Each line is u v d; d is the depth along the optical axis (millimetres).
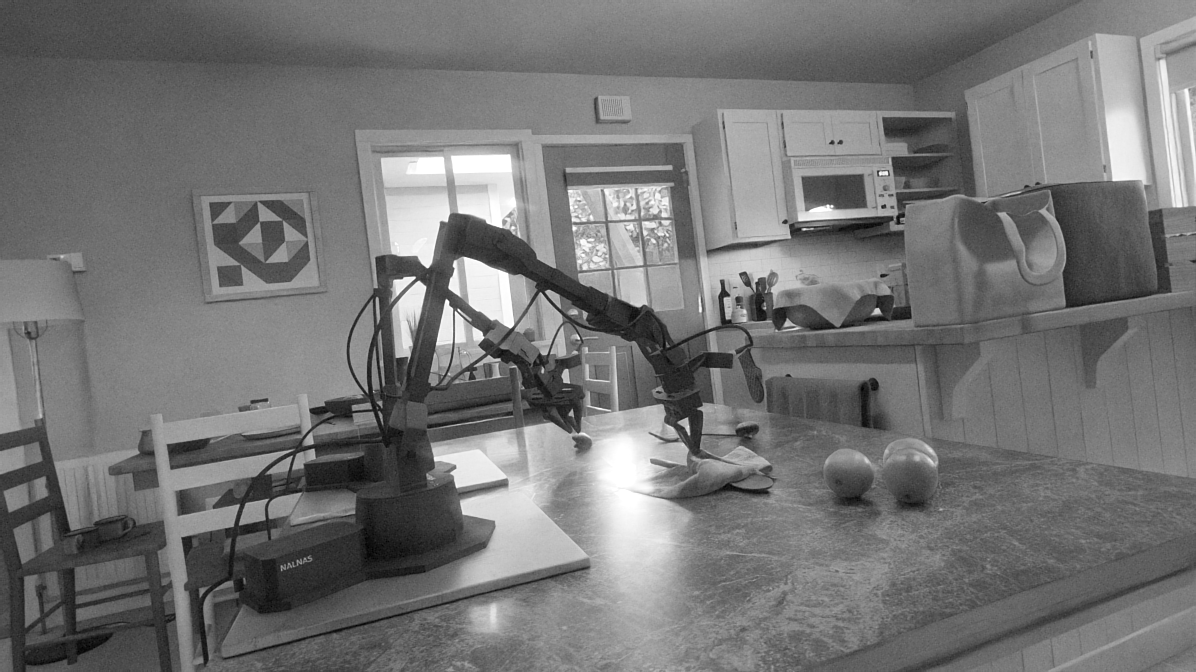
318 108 3194
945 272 1286
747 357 3583
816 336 1647
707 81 3995
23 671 2018
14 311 2347
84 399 2811
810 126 3862
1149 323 1652
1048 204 1338
